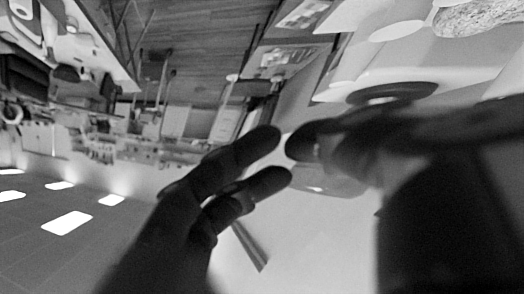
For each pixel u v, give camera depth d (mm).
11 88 1516
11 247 2573
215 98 3481
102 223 3863
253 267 1427
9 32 1025
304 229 1029
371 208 717
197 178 100
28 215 3671
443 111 51
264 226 1614
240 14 1493
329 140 76
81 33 921
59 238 3008
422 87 531
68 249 2743
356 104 679
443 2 301
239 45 1871
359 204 768
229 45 1896
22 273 2127
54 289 1973
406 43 485
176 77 2845
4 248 2527
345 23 454
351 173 67
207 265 93
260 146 97
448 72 479
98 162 5991
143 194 5881
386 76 531
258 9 1420
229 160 101
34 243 2756
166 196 96
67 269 2312
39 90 1732
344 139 70
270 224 1529
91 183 6619
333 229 850
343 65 461
